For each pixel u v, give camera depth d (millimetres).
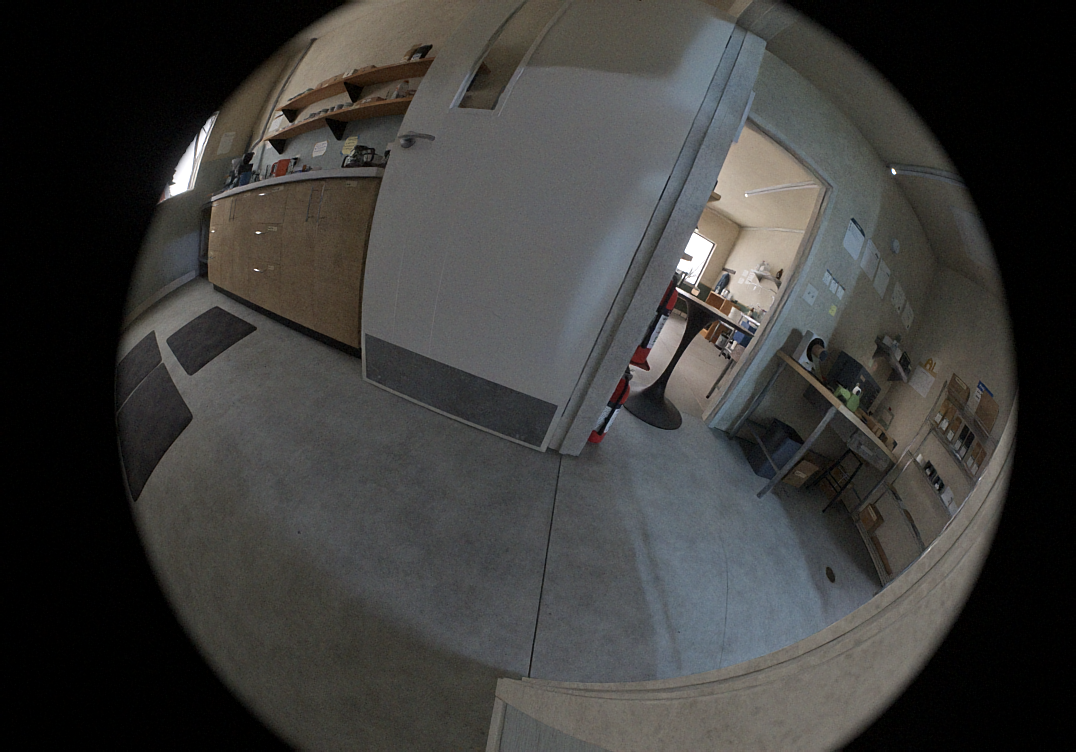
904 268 913
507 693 307
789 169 1790
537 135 546
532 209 669
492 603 583
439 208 672
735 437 1938
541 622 579
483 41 319
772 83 550
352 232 767
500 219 688
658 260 743
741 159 2290
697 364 3229
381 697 244
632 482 1166
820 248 1127
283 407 723
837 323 1354
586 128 525
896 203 643
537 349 893
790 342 1500
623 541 895
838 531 1331
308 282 872
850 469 1801
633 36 295
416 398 1049
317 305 935
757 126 826
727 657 543
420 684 323
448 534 704
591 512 963
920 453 959
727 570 883
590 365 957
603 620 628
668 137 510
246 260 761
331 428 787
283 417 695
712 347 4762
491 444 1065
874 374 1478
